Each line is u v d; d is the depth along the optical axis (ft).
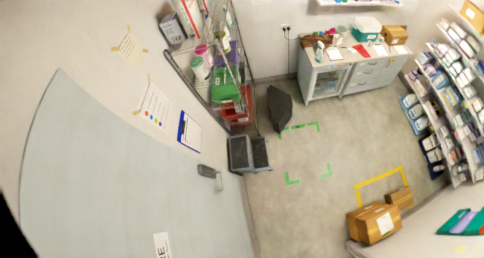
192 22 2.624
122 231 0.677
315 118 7.151
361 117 6.832
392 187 4.657
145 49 2.240
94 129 0.876
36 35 0.378
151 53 2.411
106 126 1.033
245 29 5.929
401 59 5.500
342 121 6.871
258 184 5.700
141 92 2.058
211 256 1.678
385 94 7.343
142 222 0.965
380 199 4.507
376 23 5.172
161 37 2.755
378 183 4.930
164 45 2.855
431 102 5.077
